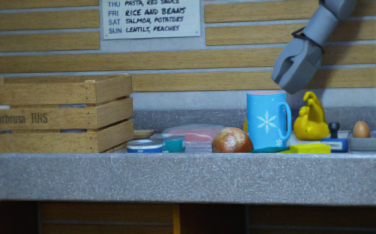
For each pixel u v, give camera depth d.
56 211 2.968
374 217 2.682
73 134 2.341
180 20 2.796
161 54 2.824
